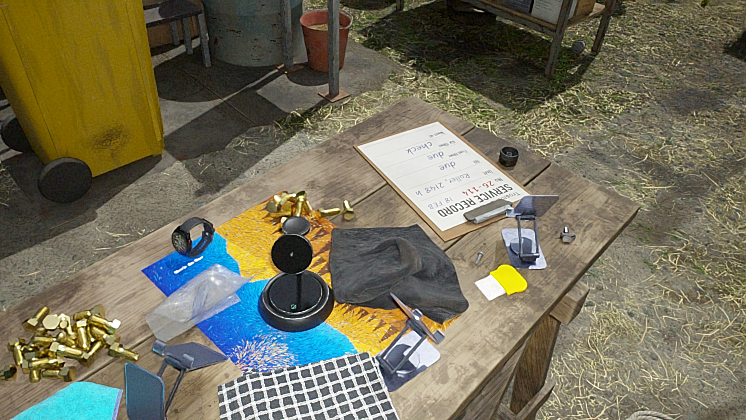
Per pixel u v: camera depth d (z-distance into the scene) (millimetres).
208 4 3032
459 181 1103
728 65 3436
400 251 869
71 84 2020
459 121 1282
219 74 3087
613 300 1964
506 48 3486
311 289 844
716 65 3429
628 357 1785
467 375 778
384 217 1021
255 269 912
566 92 3093
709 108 3022
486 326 843
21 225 2133
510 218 1033
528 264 942
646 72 3315
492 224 1018
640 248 2170
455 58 3363
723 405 1669
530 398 1423
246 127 2697
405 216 1026
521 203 908
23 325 794
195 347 770
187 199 2285
